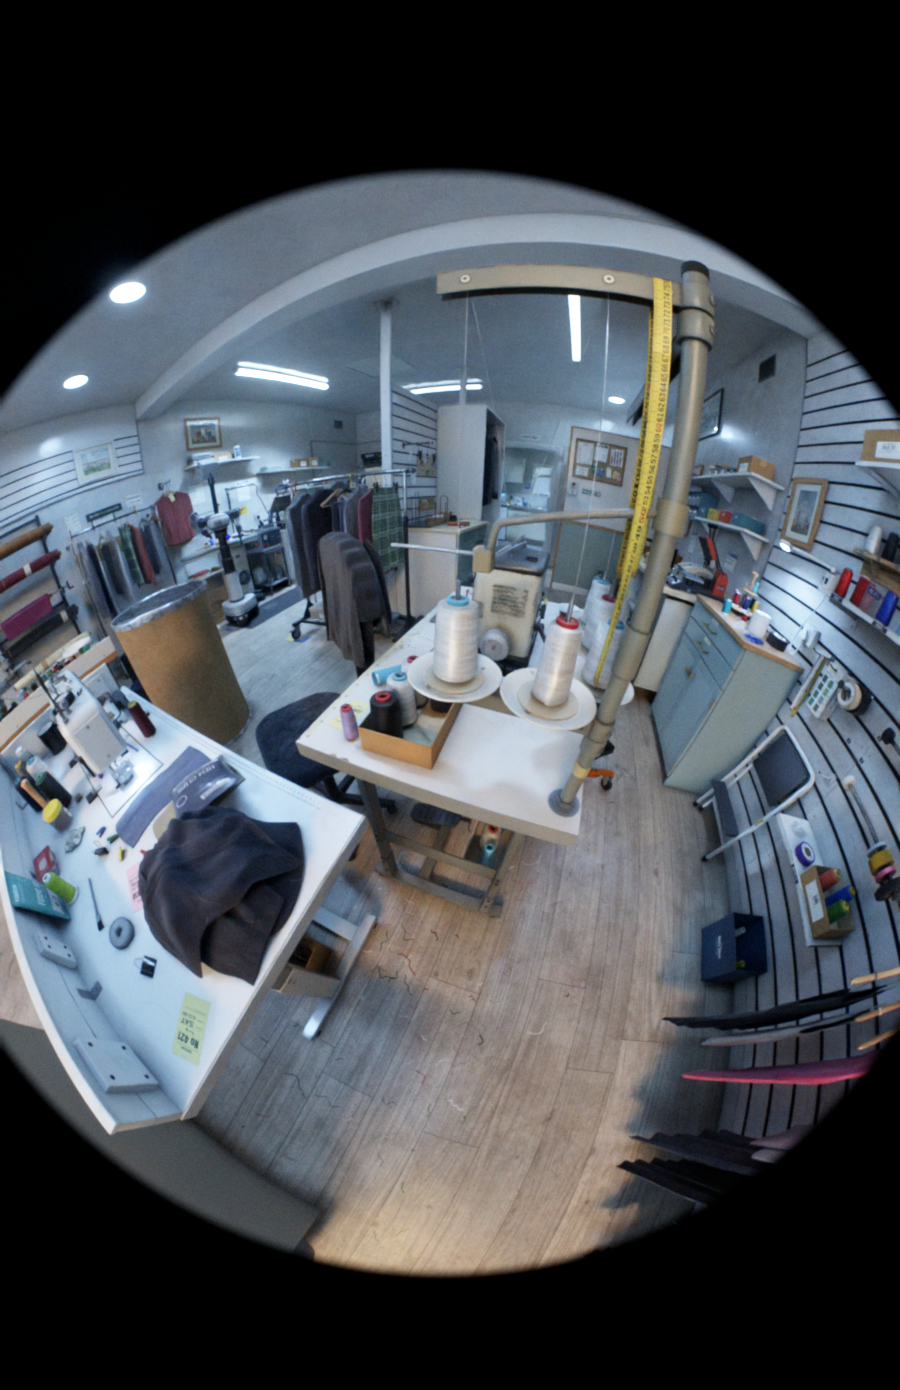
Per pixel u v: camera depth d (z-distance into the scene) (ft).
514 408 11.337
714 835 3.984
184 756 1.936
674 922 3.067
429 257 1.616
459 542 7.241
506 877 3.788
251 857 1.186
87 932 0.850
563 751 2.001
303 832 1.588
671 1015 2.168
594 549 11.090
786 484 2.504
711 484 4.928
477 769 1.884
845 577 1.448
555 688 1.196
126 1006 0.667
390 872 3.518
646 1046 1.963
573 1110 1.566
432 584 8.174
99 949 0.815
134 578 6.896
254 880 1.128
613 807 4.566
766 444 2.694
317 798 1.765
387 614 2.751
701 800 4.320
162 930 0.857
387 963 2.941
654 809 4.487
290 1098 1.602
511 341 5.170
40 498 2.883
